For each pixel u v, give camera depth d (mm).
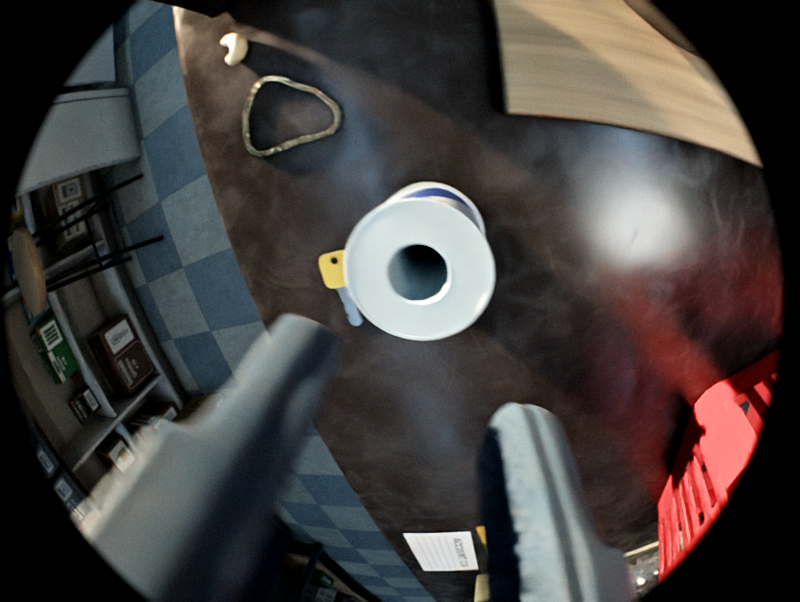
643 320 199
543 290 206
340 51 168
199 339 1443
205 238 1226
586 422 240
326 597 2114
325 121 188
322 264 222
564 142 168
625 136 157
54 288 860
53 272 987
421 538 341
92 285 1364
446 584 411
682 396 215
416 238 144
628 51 123
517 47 139
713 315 184
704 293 180
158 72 964
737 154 123
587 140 165
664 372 210
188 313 1395
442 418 259
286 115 189
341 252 217
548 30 131
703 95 117
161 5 819
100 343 1190
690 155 148
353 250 151
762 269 156
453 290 150
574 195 179
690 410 219
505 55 143
